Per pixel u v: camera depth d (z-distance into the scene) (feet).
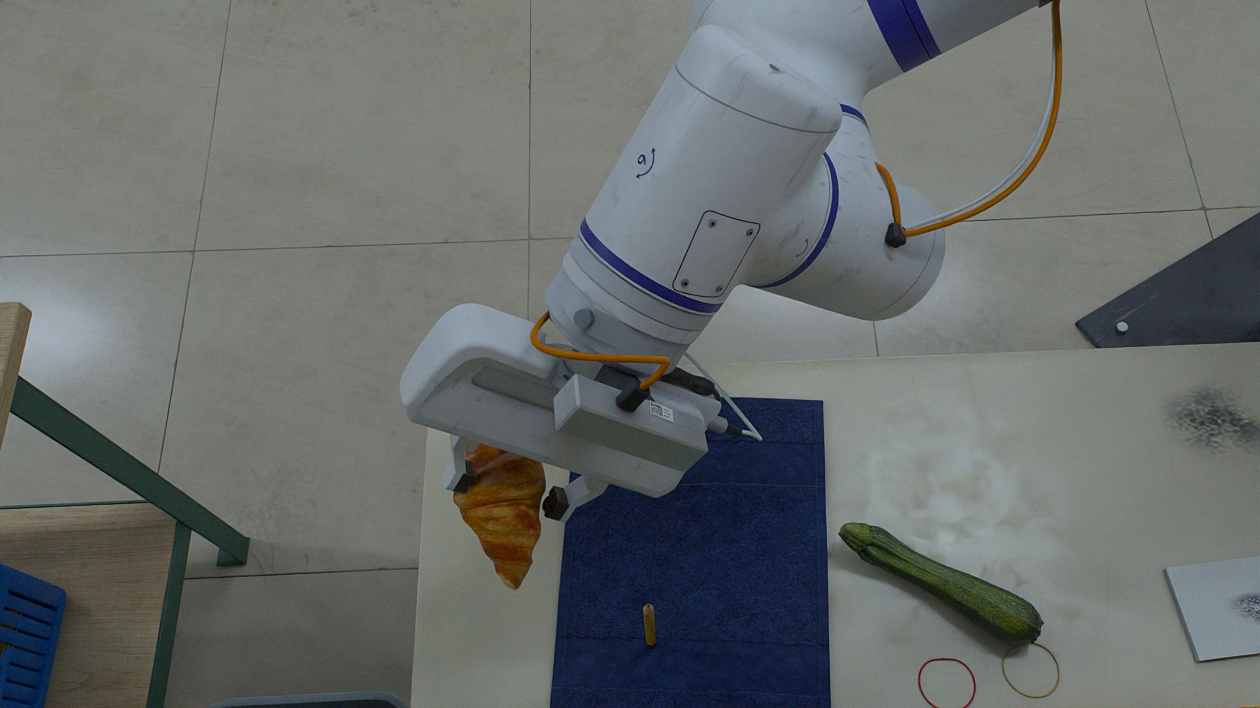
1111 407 3.247
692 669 2.943
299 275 6.369
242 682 5.404
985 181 6.523
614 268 2.028
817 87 2.021
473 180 6.621
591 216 2.091
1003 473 3.169
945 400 3.269
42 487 5.858
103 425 5.999
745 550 3.076
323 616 5.528
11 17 7.219
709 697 2.912
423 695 2.947
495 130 6.773
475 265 6.370
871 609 3.013
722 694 2.914
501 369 2.140
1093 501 3.128
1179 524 3.095
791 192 2.022
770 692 2.913
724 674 2.936
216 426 5.980
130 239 6.496
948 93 6.800
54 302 6.328
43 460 5.922
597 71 6.946
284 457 5.894
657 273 2.009
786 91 1.883
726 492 3.150
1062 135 6.644
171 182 6.660
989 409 3.253
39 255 6.465
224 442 5.939
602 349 2.082
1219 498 3.124
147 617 4.764
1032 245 6.330
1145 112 6.696
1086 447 3.196
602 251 2.041
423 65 6.998
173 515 4.843
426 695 2.946
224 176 6.671
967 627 2.987
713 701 2.907
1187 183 6.476
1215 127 6.634
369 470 5.850
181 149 6.761
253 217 6.543
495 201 6.554
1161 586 3.023
